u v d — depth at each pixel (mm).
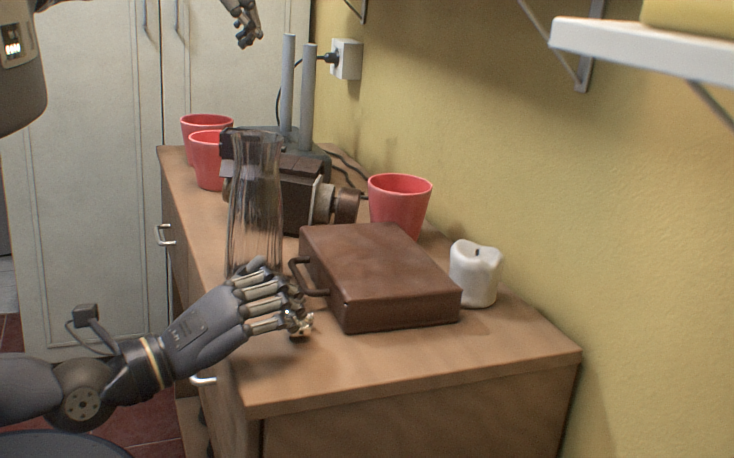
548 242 888
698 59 346
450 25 1095
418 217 1049
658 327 719
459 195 1101
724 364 644
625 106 744
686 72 353
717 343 650
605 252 788
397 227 1007
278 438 695
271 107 1772
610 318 787
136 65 1606
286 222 1052
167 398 1848
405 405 745
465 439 803
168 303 1992
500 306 902
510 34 940
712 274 651
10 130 782
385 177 1107
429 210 1206
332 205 1068
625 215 754
